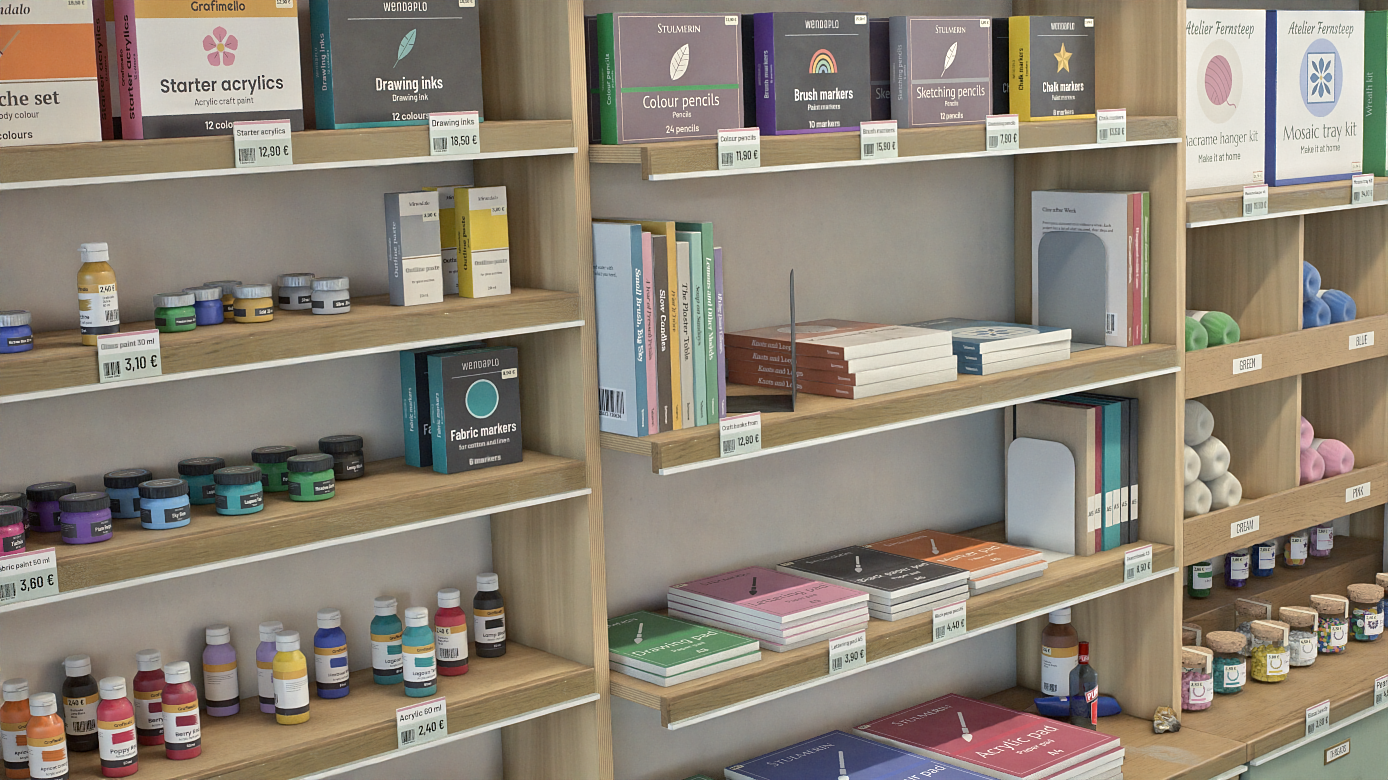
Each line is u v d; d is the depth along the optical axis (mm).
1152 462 2841
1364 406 3297
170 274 2079
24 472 1994
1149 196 2785
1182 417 2811
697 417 2249
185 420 2107
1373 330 3138
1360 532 3696
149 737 2032
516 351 2215
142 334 1855
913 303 2845
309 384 2203
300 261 2180
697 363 2241
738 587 2503
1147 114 2770
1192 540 2859
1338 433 3340
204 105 1954
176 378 1877
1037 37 2635
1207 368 2841
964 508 2965
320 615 2168
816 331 2553
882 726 2736
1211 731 2845
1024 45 2631
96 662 2066
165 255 2073
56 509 1941
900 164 2799
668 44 2236
